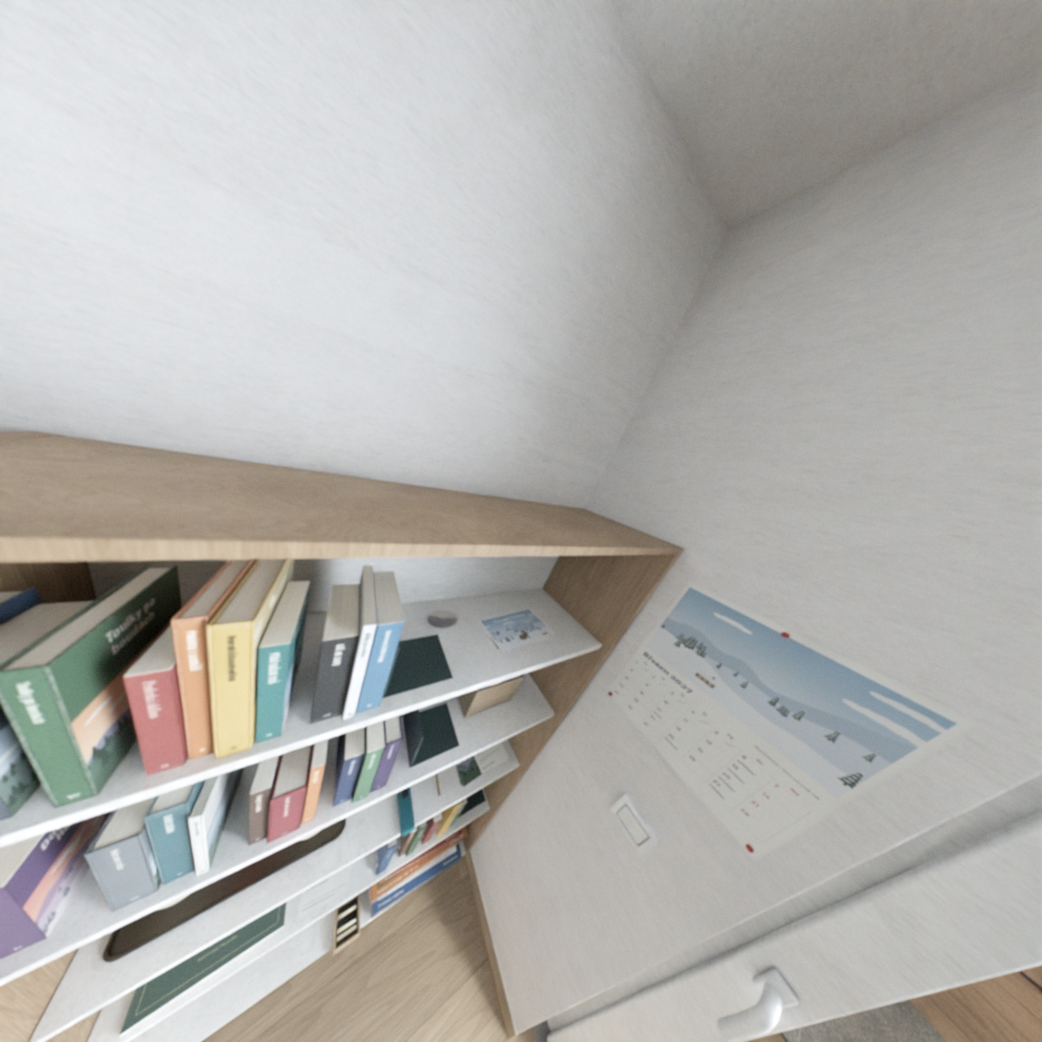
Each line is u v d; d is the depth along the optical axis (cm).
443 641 48.6
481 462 51.4
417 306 35.4
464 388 43.3
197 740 24.8
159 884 32.2
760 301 45.7
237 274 27.4
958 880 29.6
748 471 43.9
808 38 29.5
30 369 24.6
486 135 30.7
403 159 28.8
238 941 55.0
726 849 39.9
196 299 27.0
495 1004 73.4
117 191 22.5
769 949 40.3
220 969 52.4
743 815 38.7
